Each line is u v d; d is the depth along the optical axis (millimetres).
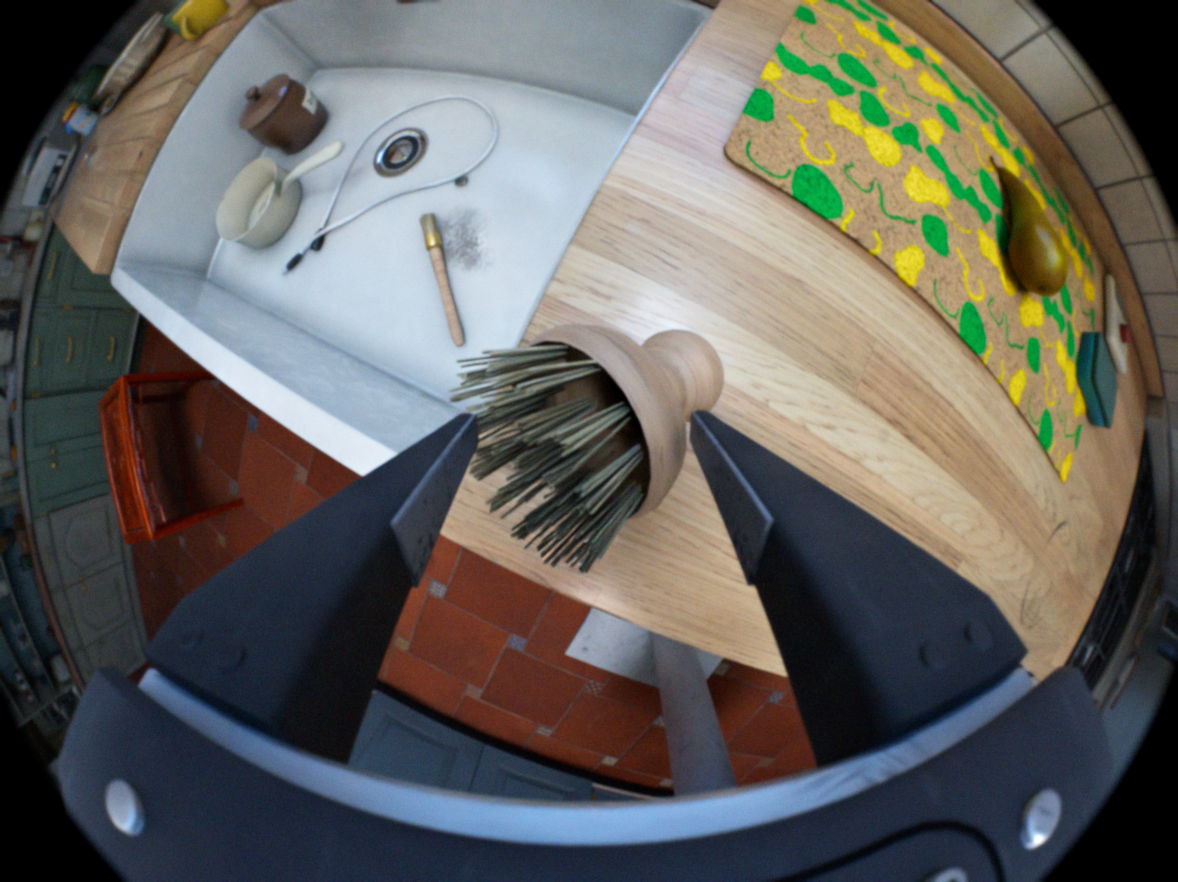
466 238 452
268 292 474
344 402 306
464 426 102
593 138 423
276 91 299
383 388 405
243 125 311
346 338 478
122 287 262
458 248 454
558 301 207
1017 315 179
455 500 226
